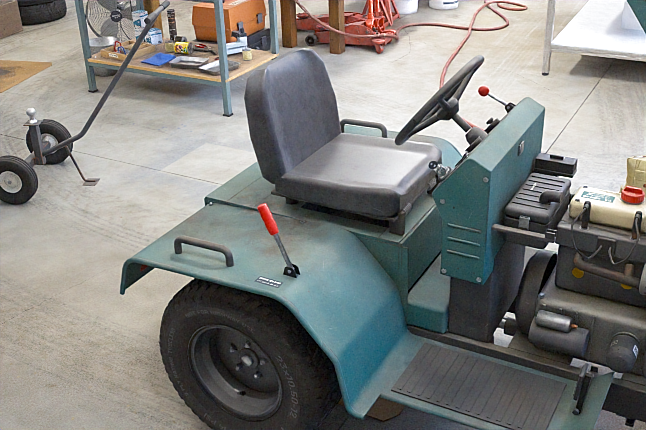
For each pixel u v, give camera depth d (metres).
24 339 3.058
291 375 2.235
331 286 2.215
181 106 5.274
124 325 3.121
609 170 4.219
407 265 2.340
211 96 5.428
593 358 2.225
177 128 4.931
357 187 2.301
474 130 2.252
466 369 2.277
